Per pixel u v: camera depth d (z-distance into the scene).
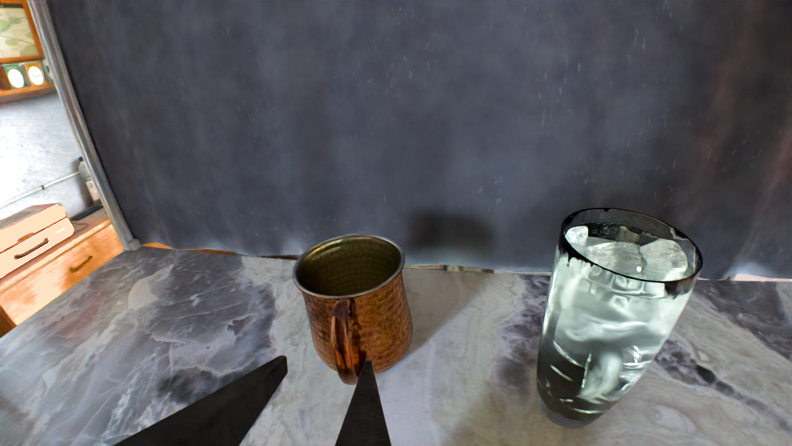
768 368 0.192
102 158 0.448
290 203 0.406
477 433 0.207
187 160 0.412
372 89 0.305
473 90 0.289
